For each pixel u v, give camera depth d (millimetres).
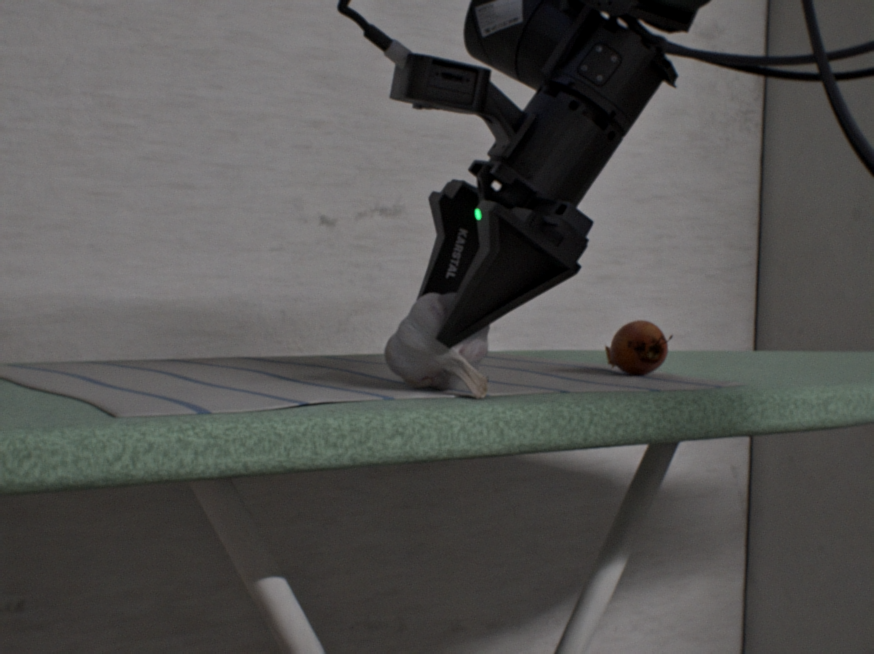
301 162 1272
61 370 940
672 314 1555
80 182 1153
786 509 1600
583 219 795
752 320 1631
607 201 1489
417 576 1374
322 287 1292
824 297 1558
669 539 1572
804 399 974
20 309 1130
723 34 1576
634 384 953
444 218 899
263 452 728
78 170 1152
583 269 1475
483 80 834
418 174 1347
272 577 889
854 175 1527
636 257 1518
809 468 1575
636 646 1552
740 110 1599
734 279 1609
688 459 1583
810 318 1572
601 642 1521
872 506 1515
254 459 726
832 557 1554
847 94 1532
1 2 1107
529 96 1420
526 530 1451
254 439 725
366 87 1307
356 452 762
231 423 720
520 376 992
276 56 1251
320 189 1285
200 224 1218
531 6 874
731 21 1582
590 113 860
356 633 1336
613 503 1520
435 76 828
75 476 671
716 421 923
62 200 1145
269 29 1245
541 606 1469
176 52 1195
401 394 845
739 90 1596
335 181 1294
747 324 1626
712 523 1611
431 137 1353
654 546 1559
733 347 1615
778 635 1610
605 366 1094
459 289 839
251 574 884
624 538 1151
